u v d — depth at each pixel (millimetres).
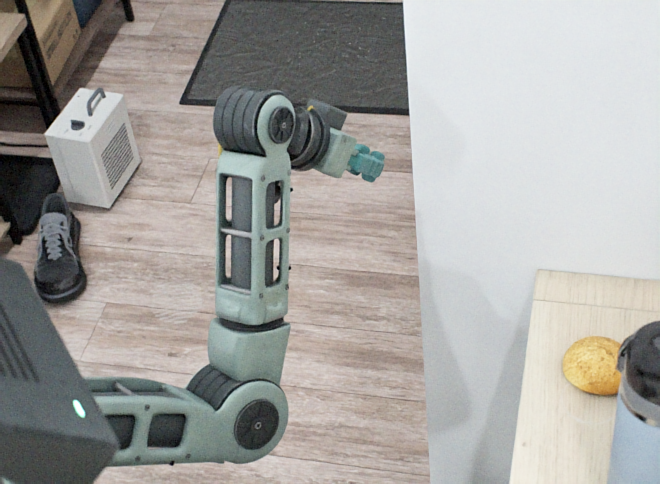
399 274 2671
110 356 2573
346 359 2502
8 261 795
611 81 1183
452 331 1507
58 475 670
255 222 1156
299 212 2857
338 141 1217
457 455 1697
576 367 1241
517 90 1217
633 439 1001
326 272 2698
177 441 1167
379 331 2551
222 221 1191
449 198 1345
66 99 3295
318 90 3200
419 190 1347
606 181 1276
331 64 3283
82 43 3257
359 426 2370
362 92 3174
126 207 2932
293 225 2825
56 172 3054
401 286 2643
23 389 667
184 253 2790
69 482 679
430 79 1232
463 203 1346
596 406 1236
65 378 709
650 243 1325
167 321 2634
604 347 1247
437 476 1746
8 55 3060
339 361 2500
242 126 1137
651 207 1287
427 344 1537
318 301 2634
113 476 2339
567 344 1302
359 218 2820
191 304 2665
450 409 1624
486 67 1205
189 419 1152
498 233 1367
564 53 1172
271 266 1196
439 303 1475
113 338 2612
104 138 2835
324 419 2391
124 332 2622
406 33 1198
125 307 2678
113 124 2866
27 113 3264
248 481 2299
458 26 1178
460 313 1480
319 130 1213
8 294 754
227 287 1198
